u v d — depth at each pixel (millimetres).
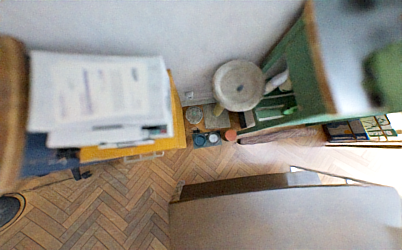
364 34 405
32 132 456
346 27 409
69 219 1021
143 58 445
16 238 1008
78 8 388
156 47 509
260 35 536
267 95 804
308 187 673
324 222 648
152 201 1044
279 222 640
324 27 410
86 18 408
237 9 425
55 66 426
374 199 673
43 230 1012
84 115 402
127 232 1007
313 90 442
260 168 1111
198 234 620
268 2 430
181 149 1124
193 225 626
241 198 652
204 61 623
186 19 425
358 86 379
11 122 402
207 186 921
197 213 635
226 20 449
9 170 386
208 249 612
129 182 1066
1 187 376
